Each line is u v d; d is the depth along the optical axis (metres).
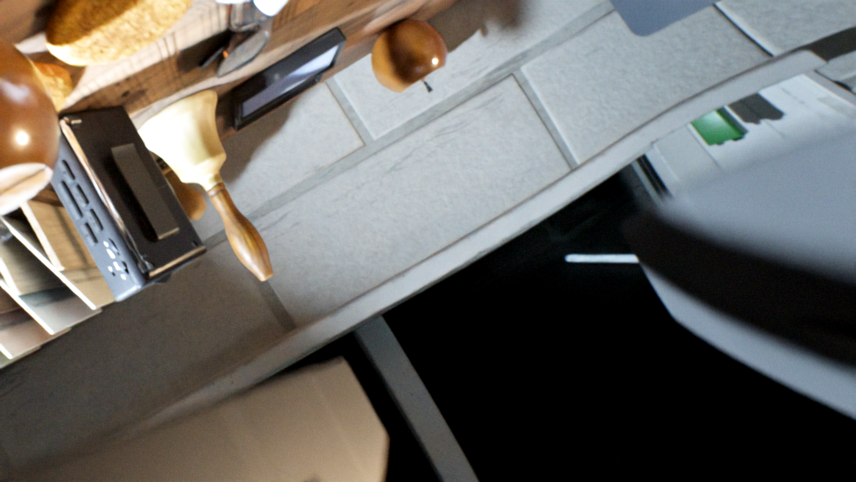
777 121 0.677
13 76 0.185
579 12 0.672
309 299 0.684
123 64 0.326
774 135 0.687
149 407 0.697
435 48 0.584
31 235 0.457
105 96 0.356
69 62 0.272
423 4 0.593
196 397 0.670
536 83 0.672
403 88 0.611
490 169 0.671
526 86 0.675
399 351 0.790
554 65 0.670
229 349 0.690
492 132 0.674
